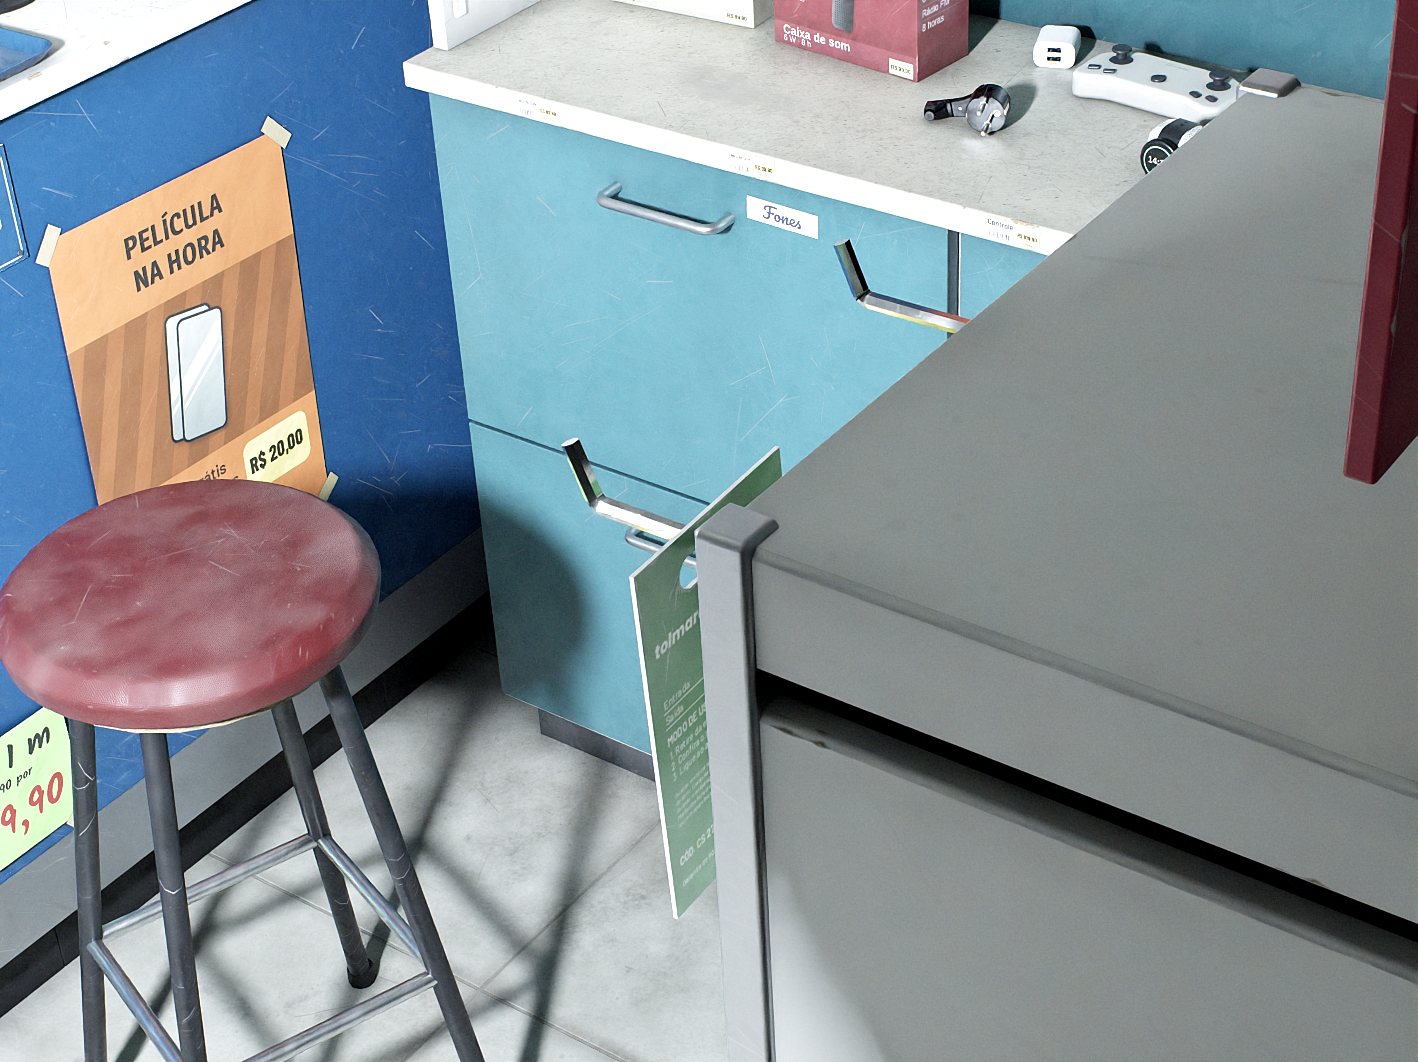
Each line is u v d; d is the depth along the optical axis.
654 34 2.358
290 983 2.531
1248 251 0.582
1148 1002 0.484
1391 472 0.500
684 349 2.314
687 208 2.223
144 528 2.048
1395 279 0.384
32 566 2.016
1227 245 0.585
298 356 2.526
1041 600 0.469
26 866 2.417
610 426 2.429
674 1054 2.421
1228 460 0.507
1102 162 2.076
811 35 2.293
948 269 2.080
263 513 2.060
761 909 0.541
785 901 0.537
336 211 2.510
